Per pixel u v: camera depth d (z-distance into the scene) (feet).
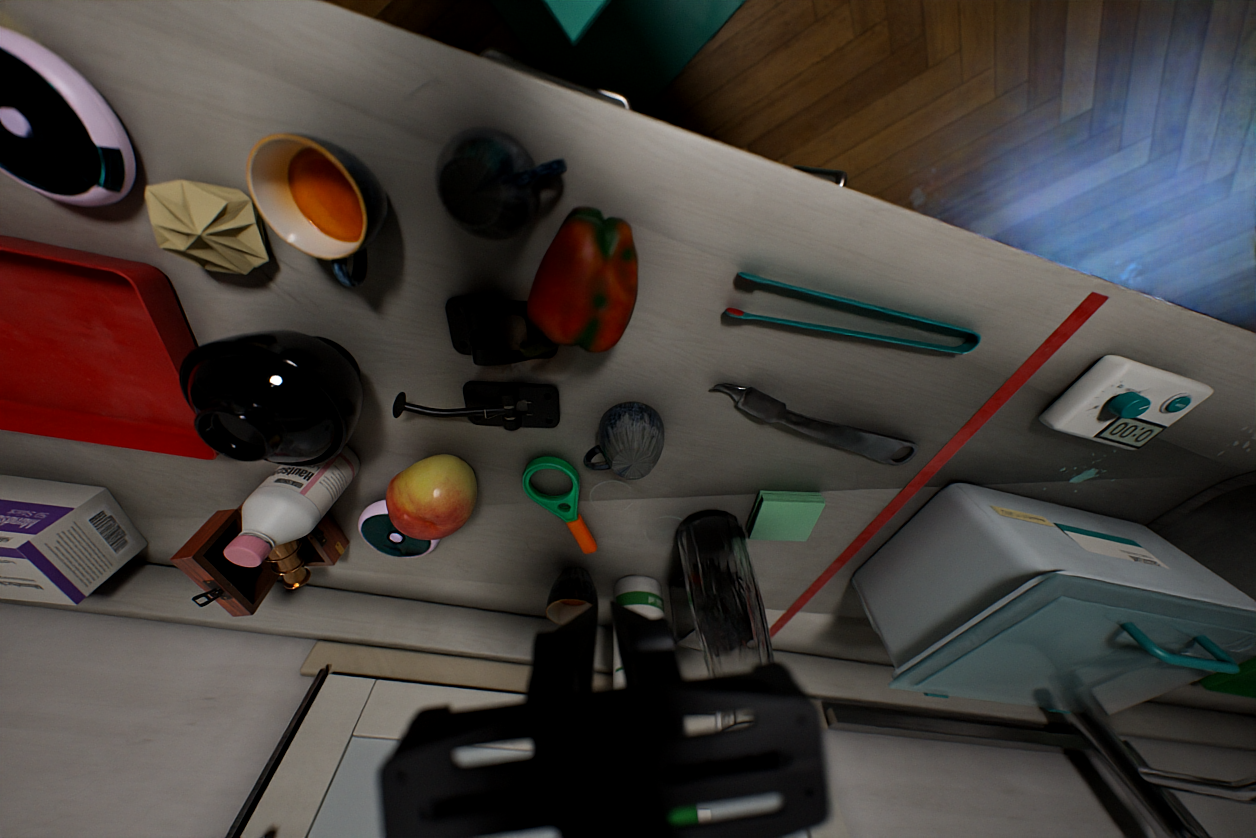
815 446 1.334
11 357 1.123
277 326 1.081
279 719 1.459
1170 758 2.363
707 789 0.434
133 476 1.396
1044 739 2.130
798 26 2.881
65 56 0.765
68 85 0.742
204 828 1.222
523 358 1.097
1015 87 3.085
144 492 1.442
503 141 0.771
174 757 1.319
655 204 0.916
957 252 0.980
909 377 1.182
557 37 2.878
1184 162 3.375
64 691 1.370
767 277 1.012
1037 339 1.114
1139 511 1.528
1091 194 3.509
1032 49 2.959
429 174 0.879
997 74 3.040
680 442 1.321
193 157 0.859
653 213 0.926
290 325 1.079
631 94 3.066
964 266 0.999
